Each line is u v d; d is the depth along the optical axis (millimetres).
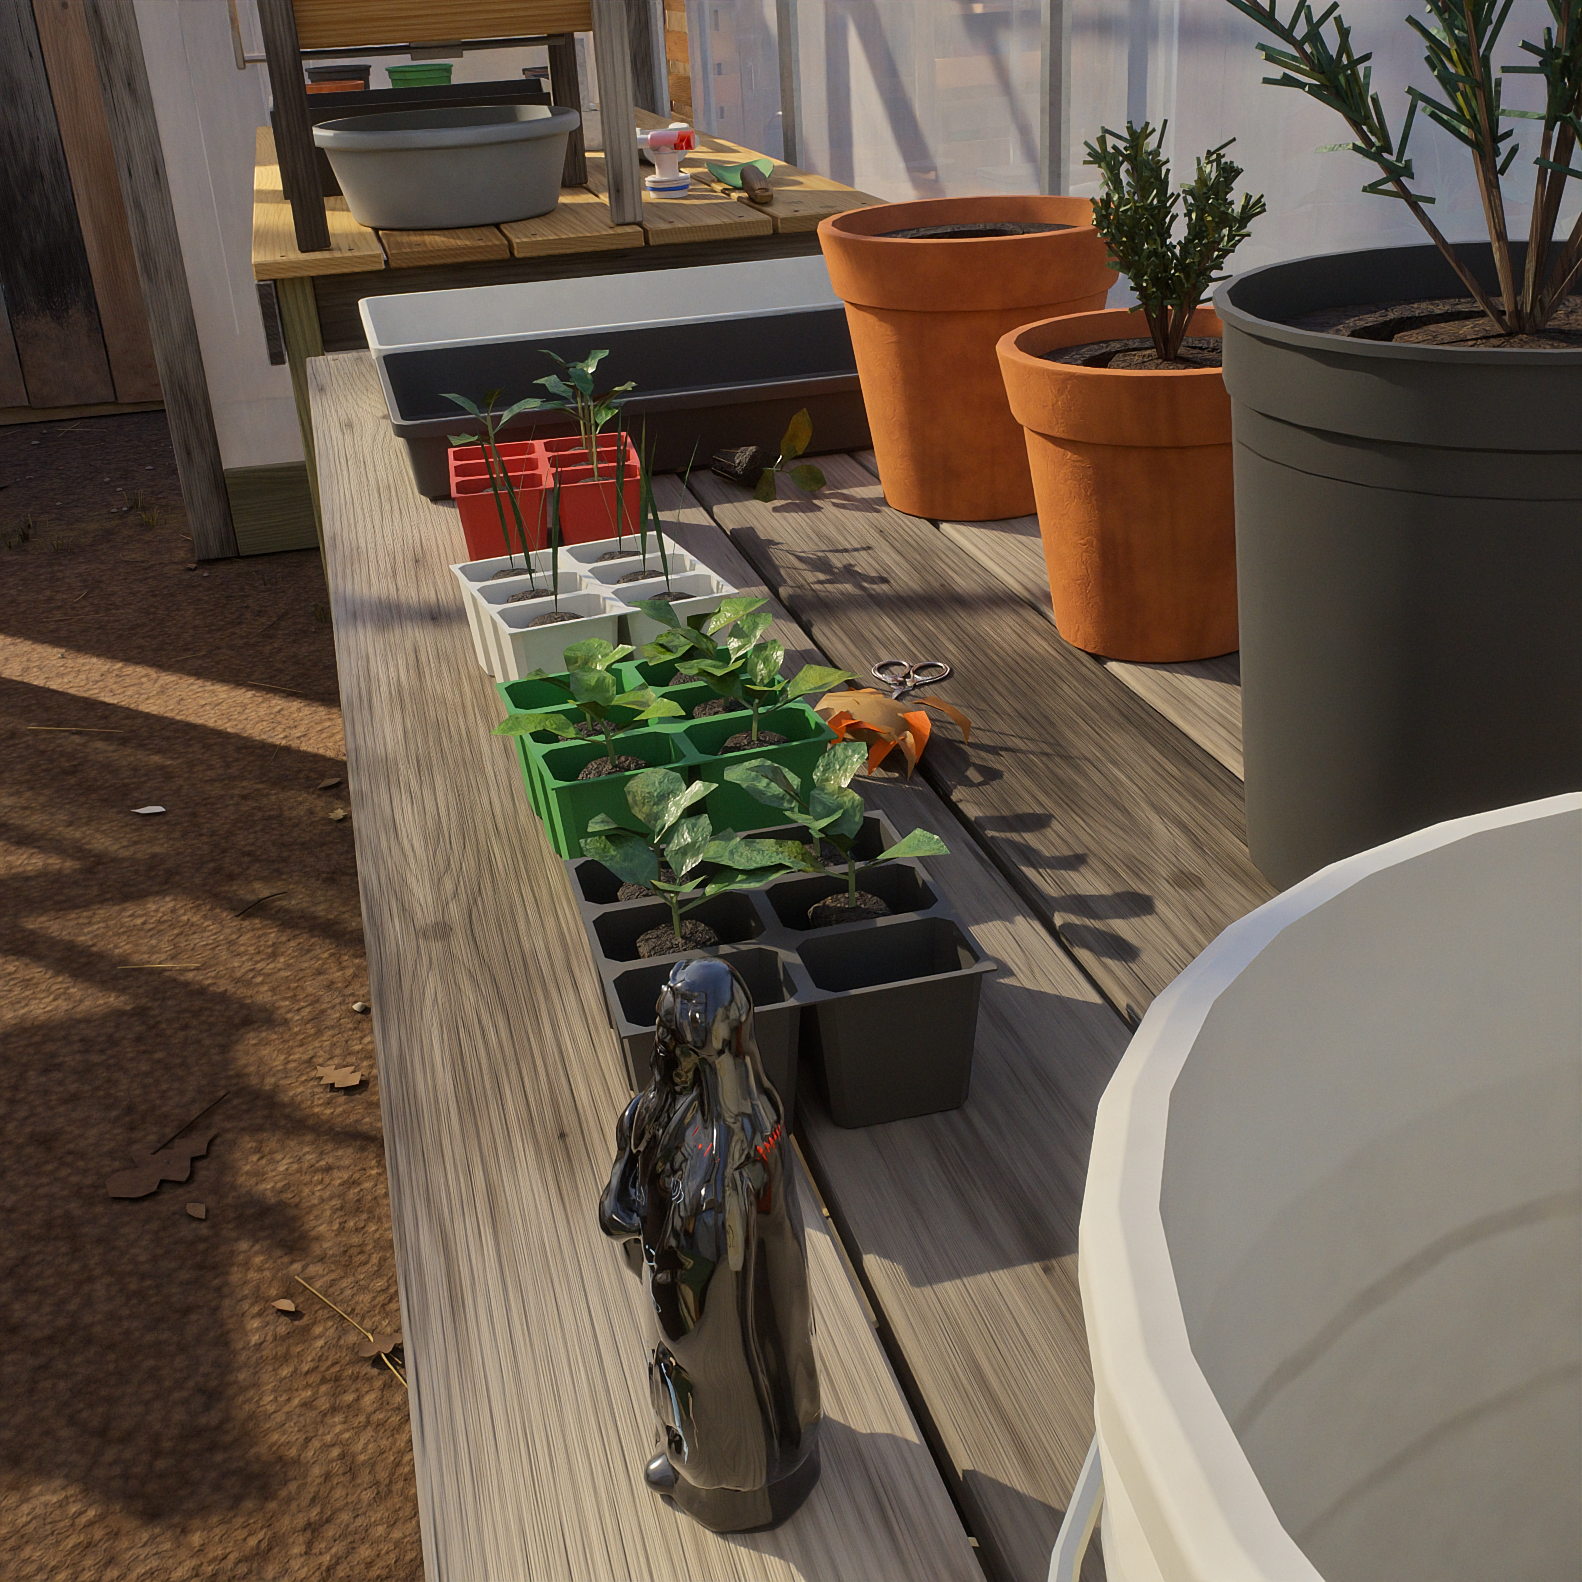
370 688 1025
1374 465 633
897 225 1306
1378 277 778
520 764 867
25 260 5205
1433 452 618
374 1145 2015
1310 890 264
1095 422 923
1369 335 732
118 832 2789
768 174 2336
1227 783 853
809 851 695
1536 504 612
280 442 5026
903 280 1164
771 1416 444
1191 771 867
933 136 9267
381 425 1606
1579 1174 310
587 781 753
